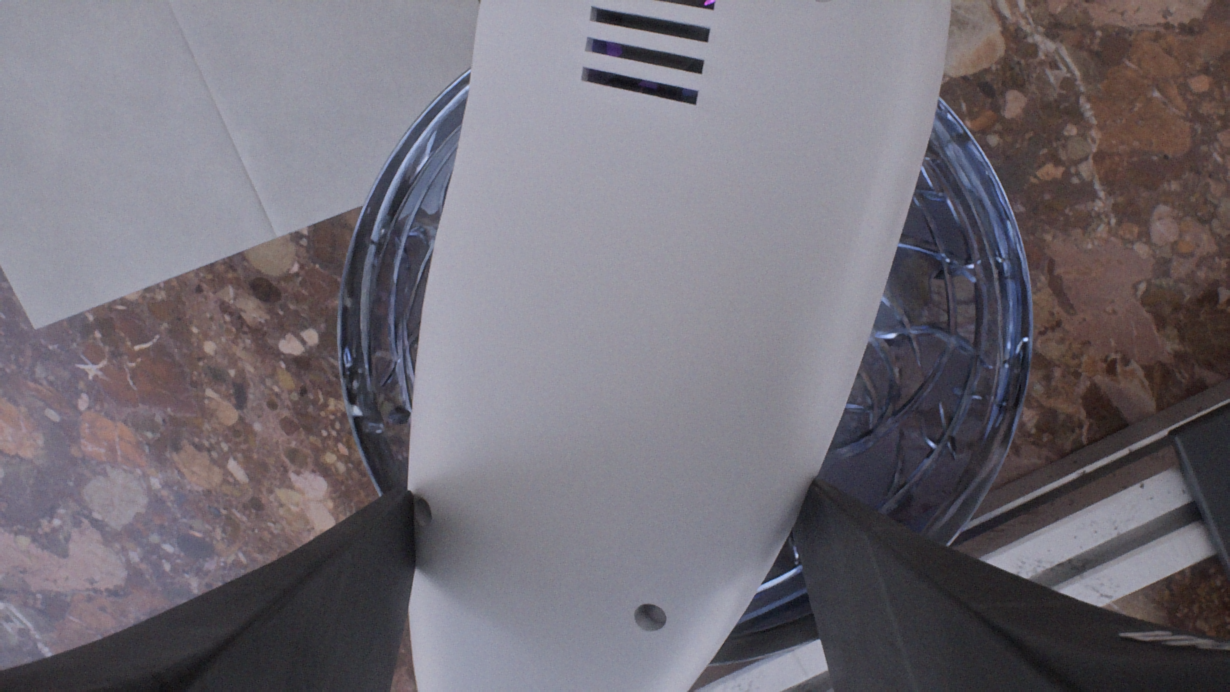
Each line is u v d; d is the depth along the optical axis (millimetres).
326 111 321
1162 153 325
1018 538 319
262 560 364
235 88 319
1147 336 341
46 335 341
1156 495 313
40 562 364
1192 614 369
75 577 366
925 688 95
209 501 357
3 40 316
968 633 84
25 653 374
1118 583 321
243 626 84
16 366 344
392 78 319
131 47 316
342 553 108
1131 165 326
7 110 321
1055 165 326
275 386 346
